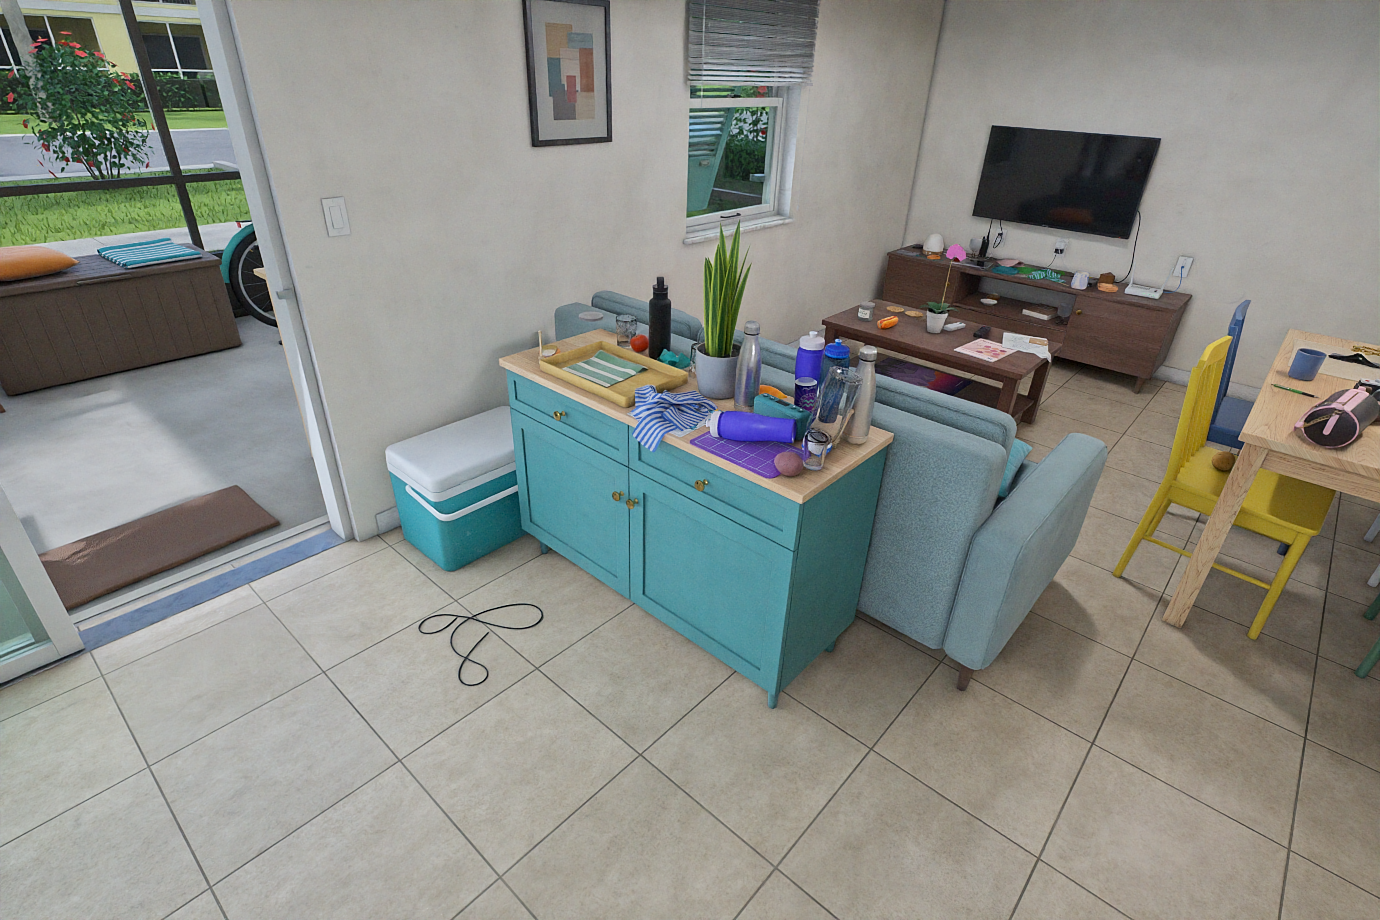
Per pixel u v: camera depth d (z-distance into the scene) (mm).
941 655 2304
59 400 3734
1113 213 4278
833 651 2304
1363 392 2113
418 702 2068
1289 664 2319
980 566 1916
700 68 3150
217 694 2070
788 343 4604
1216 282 4150
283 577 2539
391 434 2678
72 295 3782
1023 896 1635
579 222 2995
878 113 4454
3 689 2061
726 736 1998
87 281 3774
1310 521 2243
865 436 1846
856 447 1846
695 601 2083
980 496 1866
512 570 2616
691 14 3020
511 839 1715
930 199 5093
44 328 3743
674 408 1958
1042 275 4500
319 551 2671
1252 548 2894
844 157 4339
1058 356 4819
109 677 2113
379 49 2187
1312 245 3816
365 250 2368
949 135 4858
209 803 1771
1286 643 2406
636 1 2826
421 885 1613
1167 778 1924
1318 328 3916
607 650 2276
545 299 3002
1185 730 2069
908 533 2042
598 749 1947
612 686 2145
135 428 3489
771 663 1935
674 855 1693
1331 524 3073
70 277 3775
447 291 2646
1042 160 4434
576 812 1782
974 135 4752
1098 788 1890
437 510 2458
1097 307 4222
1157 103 4049
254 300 5038
